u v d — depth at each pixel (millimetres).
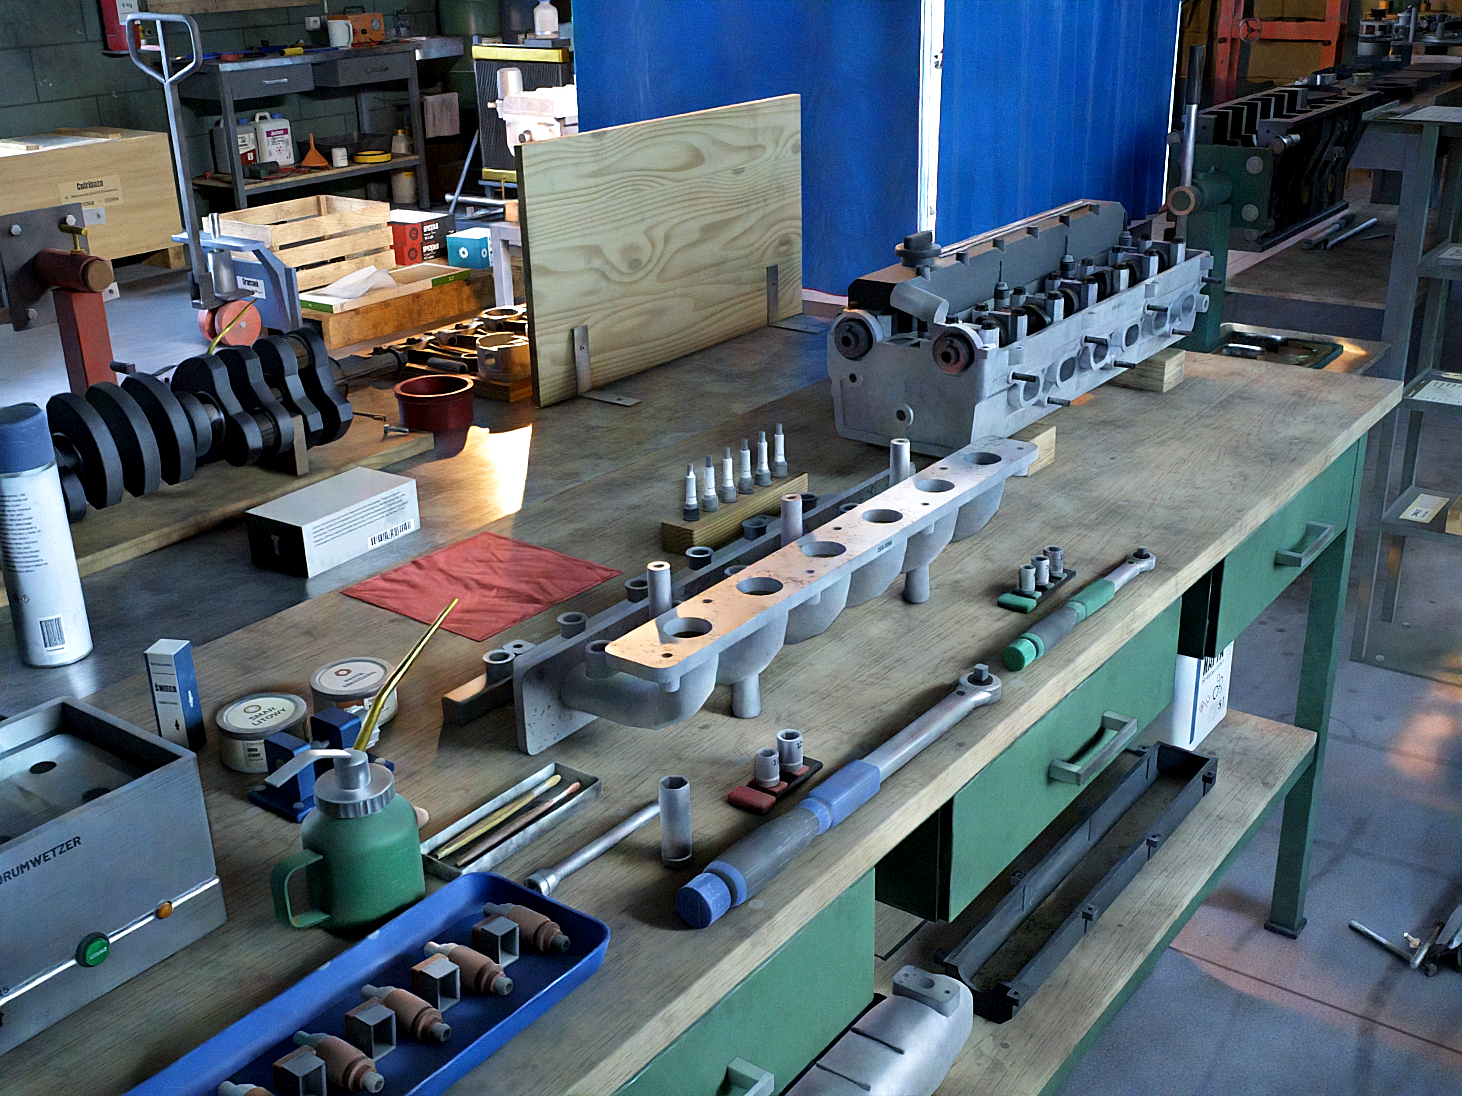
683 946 1015
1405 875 2584
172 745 1002
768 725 1286
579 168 2185
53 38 7323
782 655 1406
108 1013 968
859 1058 1505
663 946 1016
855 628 1454
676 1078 1044
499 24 9021
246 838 1148
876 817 1152
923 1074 1523
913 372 1746
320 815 1027
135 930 978
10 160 6654
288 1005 945
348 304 5968
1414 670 3243
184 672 1244
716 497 1655
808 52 3086
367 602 1539
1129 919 1894
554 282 2192
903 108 3004
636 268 2328
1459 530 3092
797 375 2352
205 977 998
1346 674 3252
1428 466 4409
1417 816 2747
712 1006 1061
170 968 1008
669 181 2348
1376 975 2348
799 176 2616
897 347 1748
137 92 7720
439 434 2130
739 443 1965
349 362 2010
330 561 1697
